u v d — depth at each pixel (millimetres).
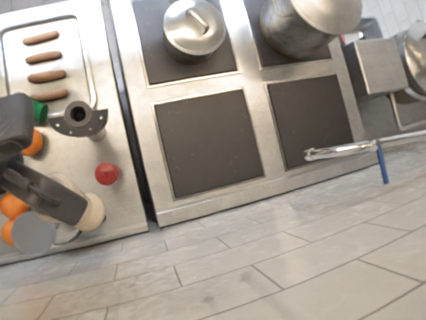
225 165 928
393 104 1166
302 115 1003
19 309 390
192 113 917
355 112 1071
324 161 1024
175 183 890
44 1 1675
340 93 1047
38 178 292
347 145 537
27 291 470
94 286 447
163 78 904
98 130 618
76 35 851
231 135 940
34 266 649
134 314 326
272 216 660
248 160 947
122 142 863
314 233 471
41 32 827
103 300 384
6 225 715
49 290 460
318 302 265
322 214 570
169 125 898
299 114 1000
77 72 845
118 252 643
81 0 862
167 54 912
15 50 806
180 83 927
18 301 425
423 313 197
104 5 1760
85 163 835
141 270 487
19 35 811
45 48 827
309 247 416
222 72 950
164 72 906
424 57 1129
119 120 866
